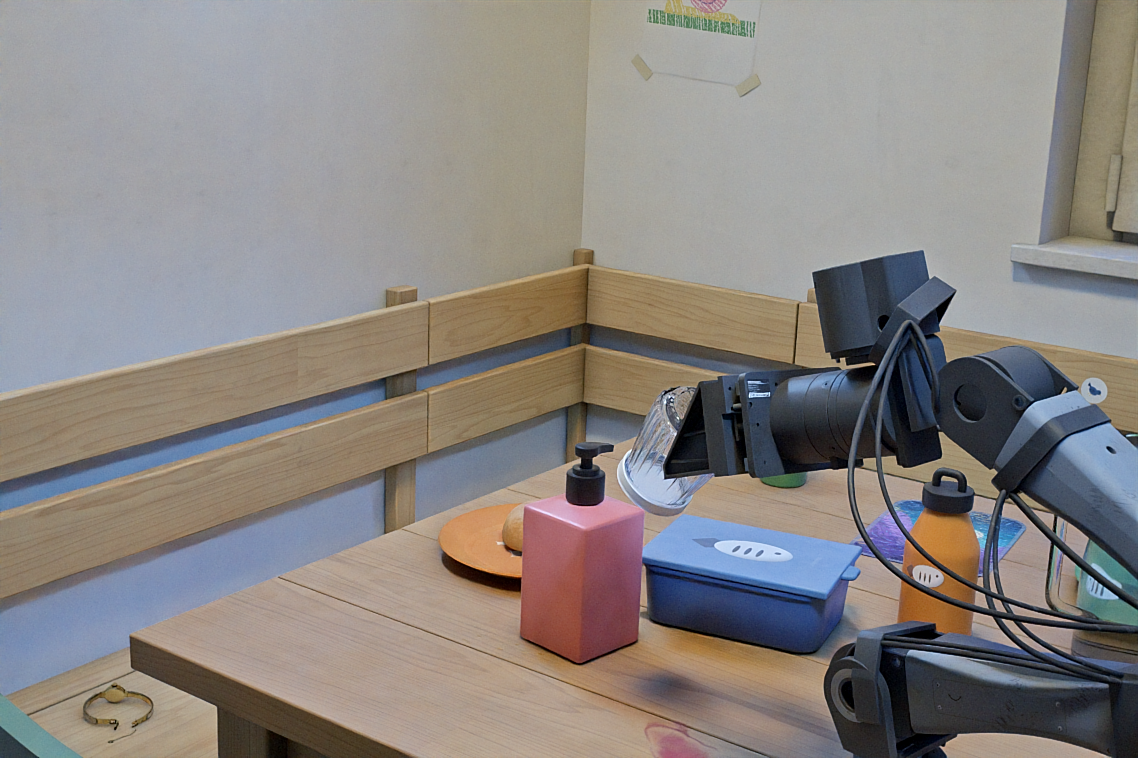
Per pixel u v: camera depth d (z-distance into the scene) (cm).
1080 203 227.1
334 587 147.6
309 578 149.5
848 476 90.5
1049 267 219.4
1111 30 219.7
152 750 174.1
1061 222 226.0
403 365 227.7
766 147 242.6
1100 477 89.1
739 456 107.9
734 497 176.9
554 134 255.6
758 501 175.9
